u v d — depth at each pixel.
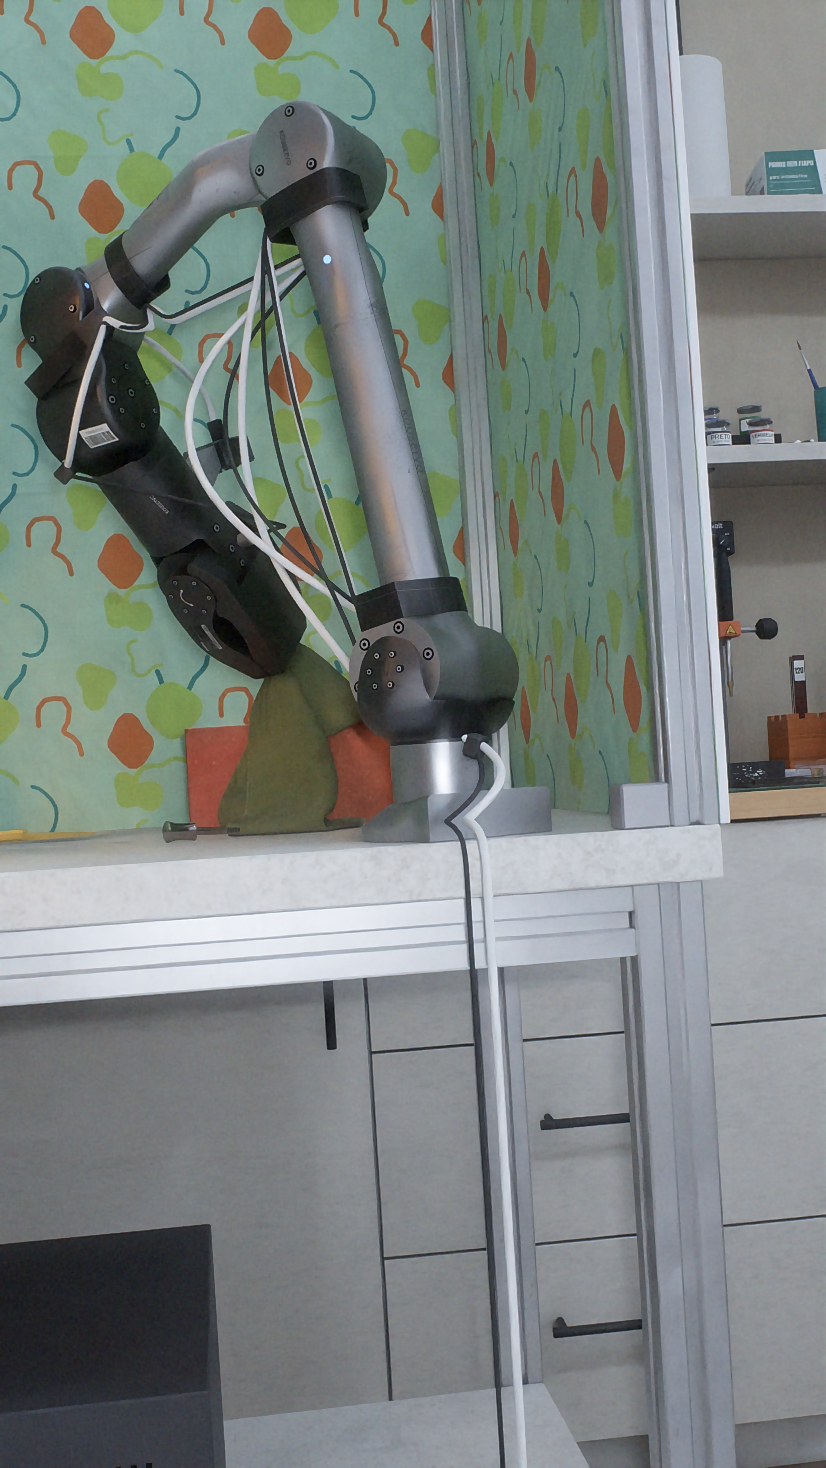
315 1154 1.595
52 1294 1.155
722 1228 0.871
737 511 2.267
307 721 1.167
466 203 1.478
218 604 1.121
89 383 1.031
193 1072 1.584
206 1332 1.057
